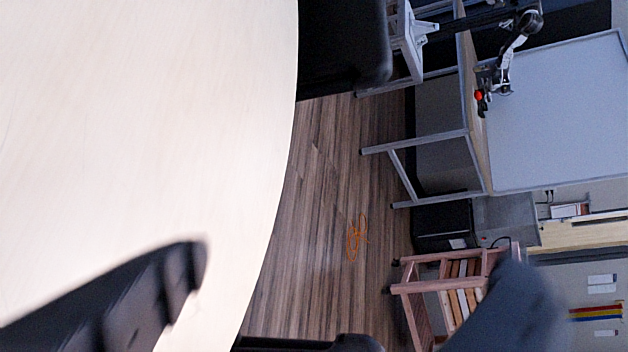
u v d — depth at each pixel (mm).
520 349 66
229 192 605
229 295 571
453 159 4535
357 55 1016
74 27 433
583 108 3873
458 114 4793
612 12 4739
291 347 757
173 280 98
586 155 3646
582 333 7163
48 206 381
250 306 1988
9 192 355
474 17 3302
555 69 4183
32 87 386
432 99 5025
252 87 700
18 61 379
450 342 68
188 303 506
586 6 4365
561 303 79
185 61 569
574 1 4392
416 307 3681
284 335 2188
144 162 483
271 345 767
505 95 4110
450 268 3532
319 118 2971
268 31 775
